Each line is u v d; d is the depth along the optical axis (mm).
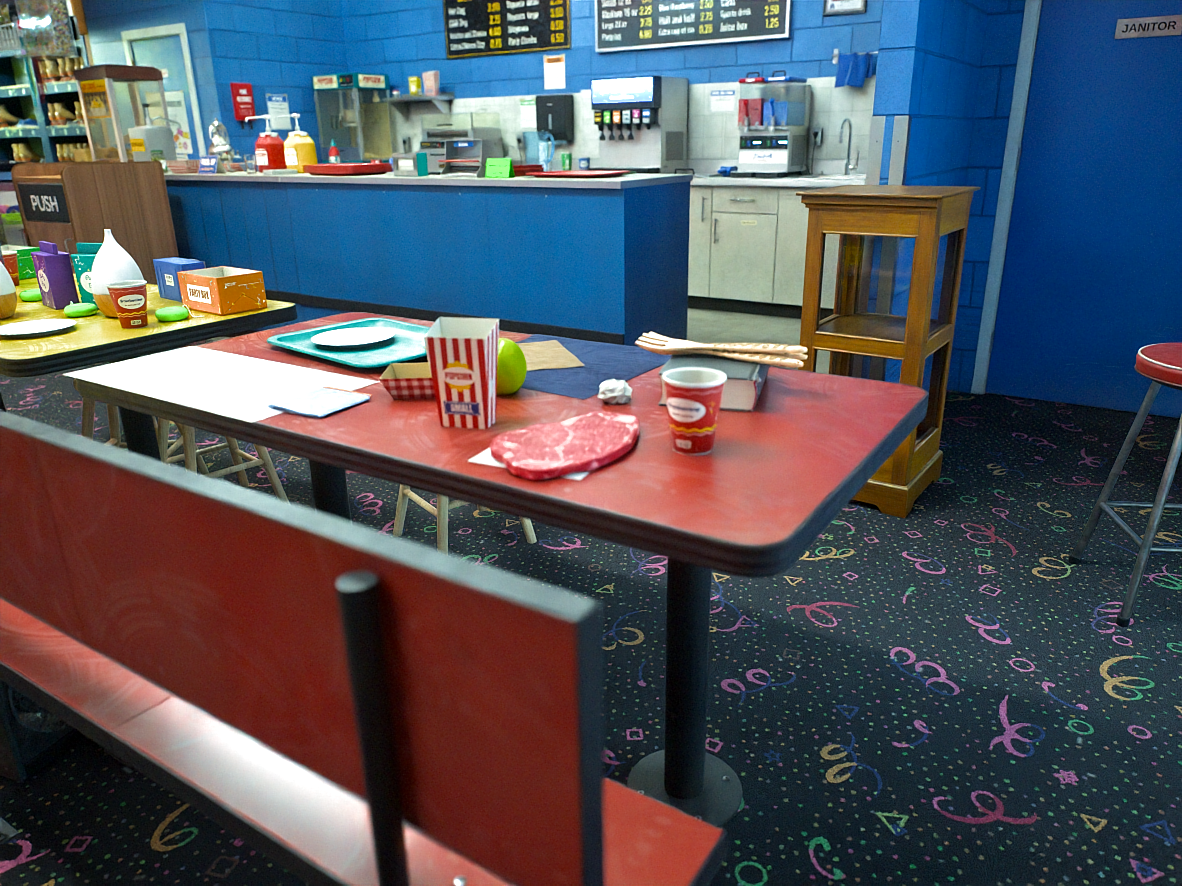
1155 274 3499
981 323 3904
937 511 2774
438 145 6955
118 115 5645
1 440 1019
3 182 5685
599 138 6725
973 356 3965
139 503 874
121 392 1591
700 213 5787
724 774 1640
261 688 848
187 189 5119
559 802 646
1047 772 1640
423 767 732
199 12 6763
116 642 1008
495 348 1325
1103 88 3412
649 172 5935
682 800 1574
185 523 834
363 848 917
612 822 946
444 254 4136
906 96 2793
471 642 647
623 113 5961
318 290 4722
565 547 2573
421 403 1470
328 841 927
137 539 900
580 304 3784
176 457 2829
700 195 5749
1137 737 1730
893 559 2467
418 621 675
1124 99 3385
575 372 1644
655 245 3795
